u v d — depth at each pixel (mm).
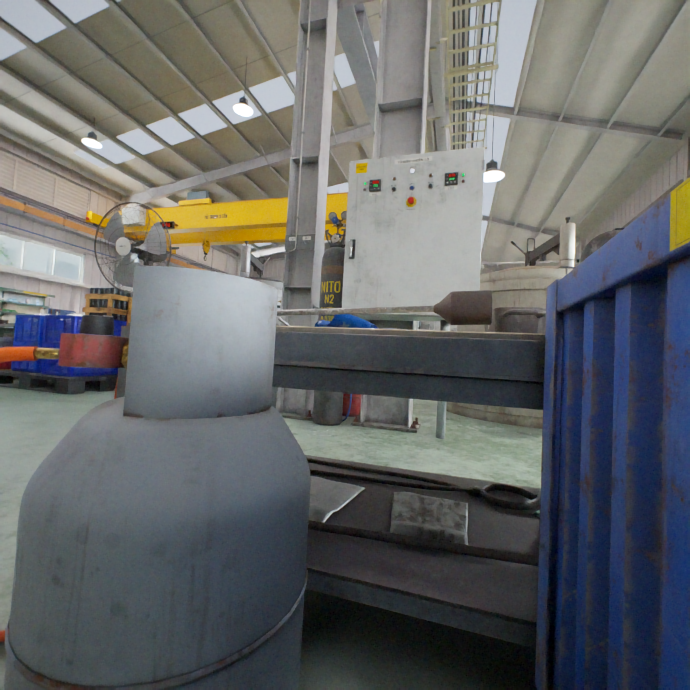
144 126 10646
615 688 273
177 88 9434
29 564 307
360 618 712
